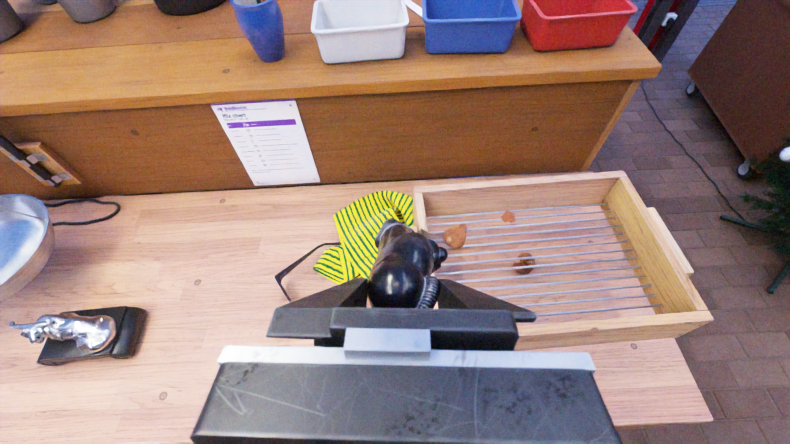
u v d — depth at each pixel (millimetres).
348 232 689
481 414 80
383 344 89
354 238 666
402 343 89
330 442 78
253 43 572
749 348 1392
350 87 566
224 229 718
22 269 541
